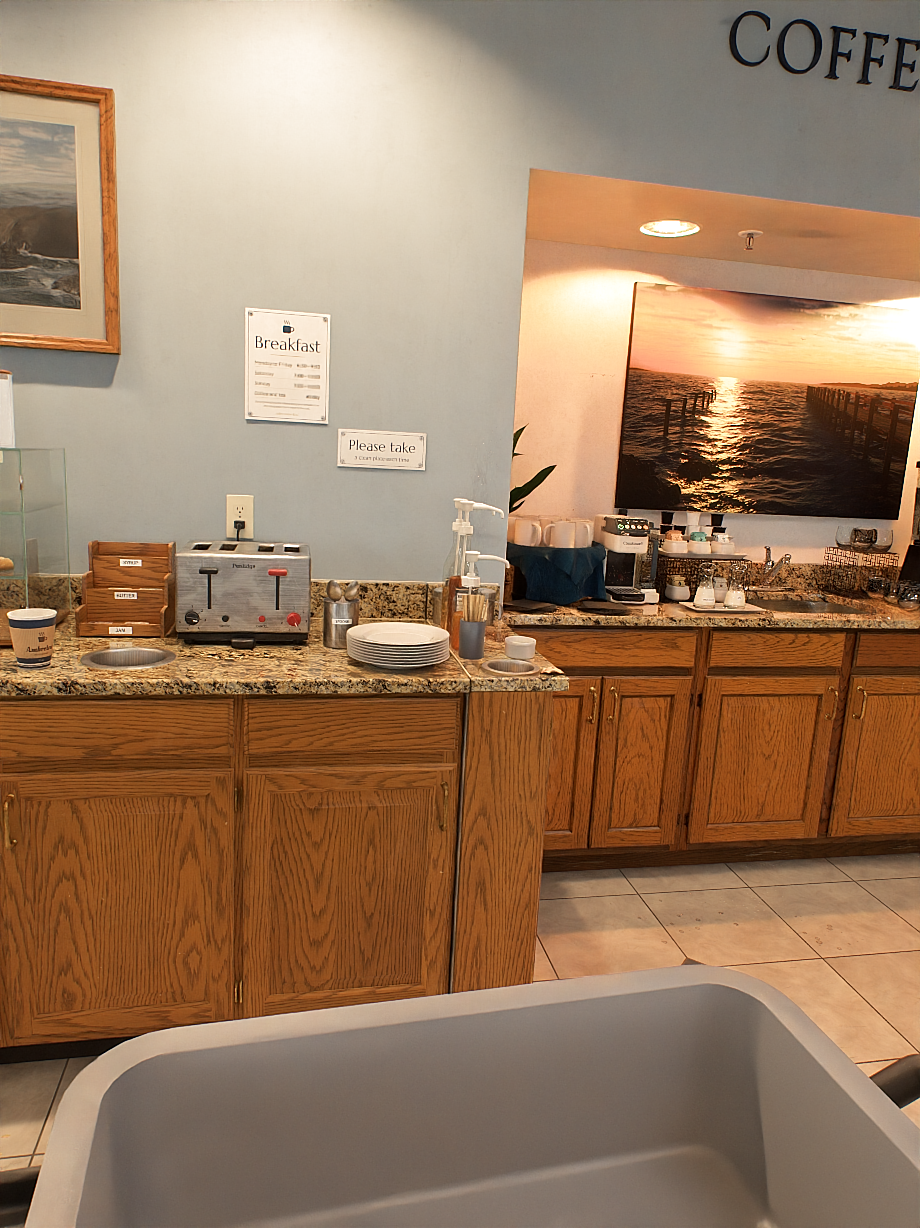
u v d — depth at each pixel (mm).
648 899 2678
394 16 2062
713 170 2293
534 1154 603
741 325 3087
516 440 2963
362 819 1792
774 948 2442
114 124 1974
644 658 2624
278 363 2163
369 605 2311
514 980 1930
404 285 2192
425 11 2074
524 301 2950
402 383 2240
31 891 1686
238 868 1778
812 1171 546
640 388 3057
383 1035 567
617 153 2233
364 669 1788
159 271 2070
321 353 2180
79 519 2146
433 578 2363
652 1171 612
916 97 2367
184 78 1999
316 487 2249
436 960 1894
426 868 1852
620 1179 603
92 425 2108
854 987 2277
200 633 1912
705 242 2834
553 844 2690
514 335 2274
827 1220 529
